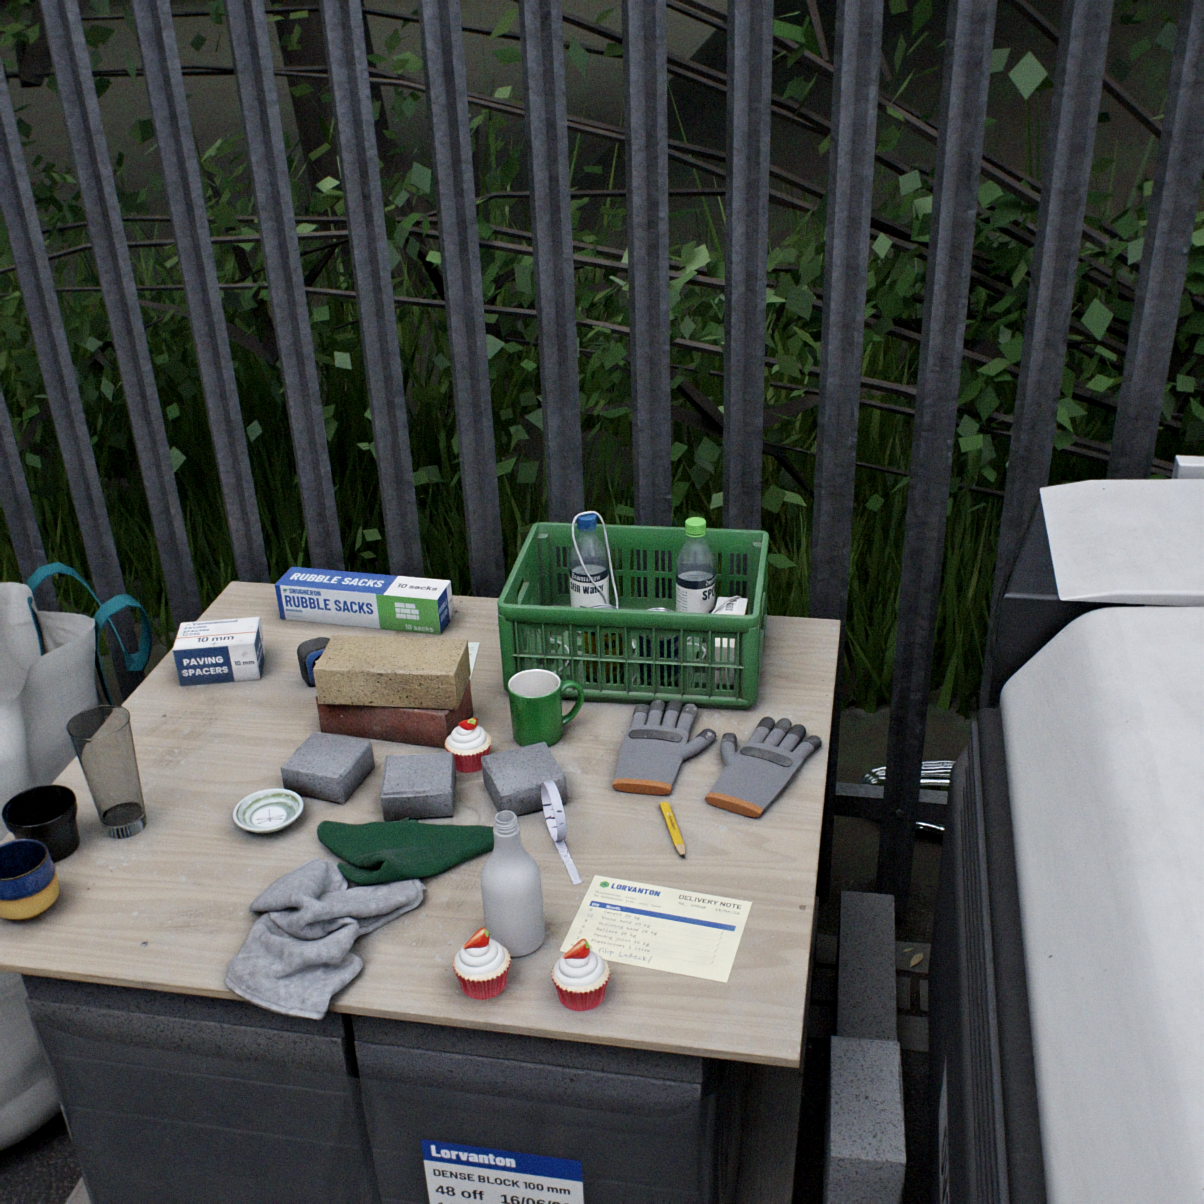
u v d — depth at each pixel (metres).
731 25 2.021
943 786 3.221
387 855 1.831
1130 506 1.959
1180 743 1.491
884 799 2.653
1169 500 1.964
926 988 2.672
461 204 2.225
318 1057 1.788
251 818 1.959
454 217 2.245
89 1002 1.820
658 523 2.444
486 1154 1.785
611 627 2.130
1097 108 1.989
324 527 2.581
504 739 2.124
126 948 1.751
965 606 3.490
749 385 2.287
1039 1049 1.299
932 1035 2.092
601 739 2.115
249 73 2.190
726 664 2.132
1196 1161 1.051
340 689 2.085
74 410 2.552
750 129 2.091
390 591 2.400
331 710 2.129
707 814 1.947
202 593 4.060
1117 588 1.762
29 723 2.289
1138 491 1.998
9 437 2.614
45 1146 2.421
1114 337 4.541
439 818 1.960
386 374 2.402
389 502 2.524
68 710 2.372
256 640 2.285
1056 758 1.594
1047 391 2.198
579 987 1.610
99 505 2.650
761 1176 2.158
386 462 2.486
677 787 2.004
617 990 1.660
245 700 2.244
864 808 2.679
